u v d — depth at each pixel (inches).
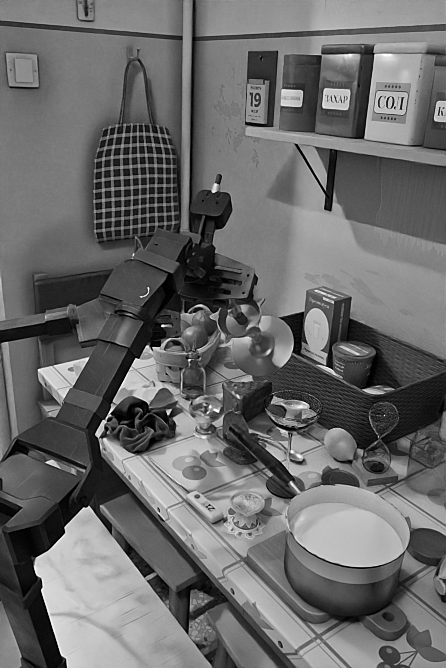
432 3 45.70
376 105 44.89
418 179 49.70
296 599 31.62
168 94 71.75
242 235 70.74
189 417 49.52
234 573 34.06
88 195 70.24
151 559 51.45
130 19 66.18
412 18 47.31
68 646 36.59
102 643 36.87
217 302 33.10
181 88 72.46
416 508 39.94
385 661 29.23
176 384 54.76
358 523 33.79
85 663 35.58
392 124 44.09
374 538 32.72
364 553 31.64
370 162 53.42
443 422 47.36
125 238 73.34
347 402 45.27
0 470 23.51
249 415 48.93
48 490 22.49
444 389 48.22
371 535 32.93
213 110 70.55
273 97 61.69
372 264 55.53
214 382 55.40
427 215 49.68
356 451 45.87
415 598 32.90
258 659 42.94
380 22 49.75
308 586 30.84
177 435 46.96
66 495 22.30
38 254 69.15
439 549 35.66
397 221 52.25
